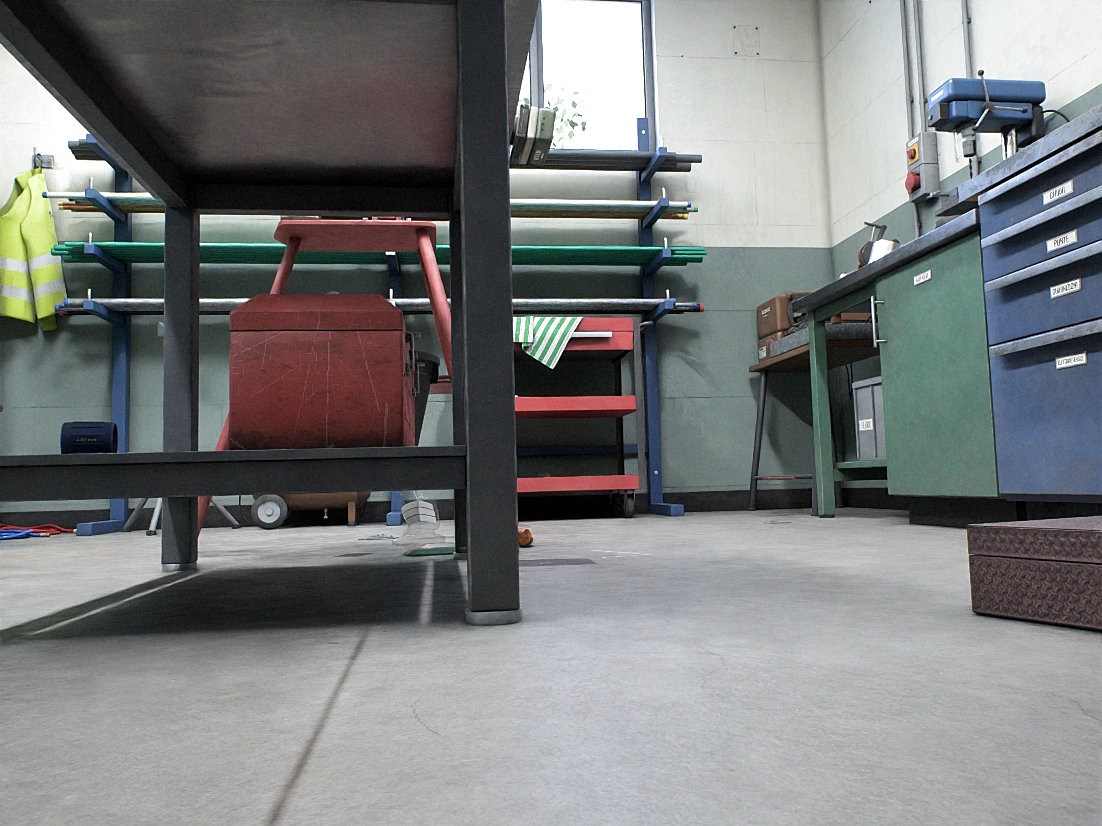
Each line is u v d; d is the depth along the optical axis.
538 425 4.230
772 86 4.542
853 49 4.233
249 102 1.521
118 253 3.785
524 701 0.653
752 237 4.455
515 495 1.031
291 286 4.135
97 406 3.975
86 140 3.664
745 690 0.668
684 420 4.325
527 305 3.970
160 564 2.006
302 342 1.063
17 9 1.128
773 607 1.088
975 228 2.328
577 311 4.149
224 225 4.120
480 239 1.052
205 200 1.908
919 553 1.761
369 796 0.461
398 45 1.338
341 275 4.170
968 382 2.374
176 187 1.809
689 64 4.493
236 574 1.714
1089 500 1.859
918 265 2.611
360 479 1.019
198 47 1.328
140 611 1.212
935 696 0.635
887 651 0.800
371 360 1.072
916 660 0.758
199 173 1.853
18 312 3.853
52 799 0.470
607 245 4.352
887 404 2.804
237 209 1.916
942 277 2.488
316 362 1.063
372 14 1.249
